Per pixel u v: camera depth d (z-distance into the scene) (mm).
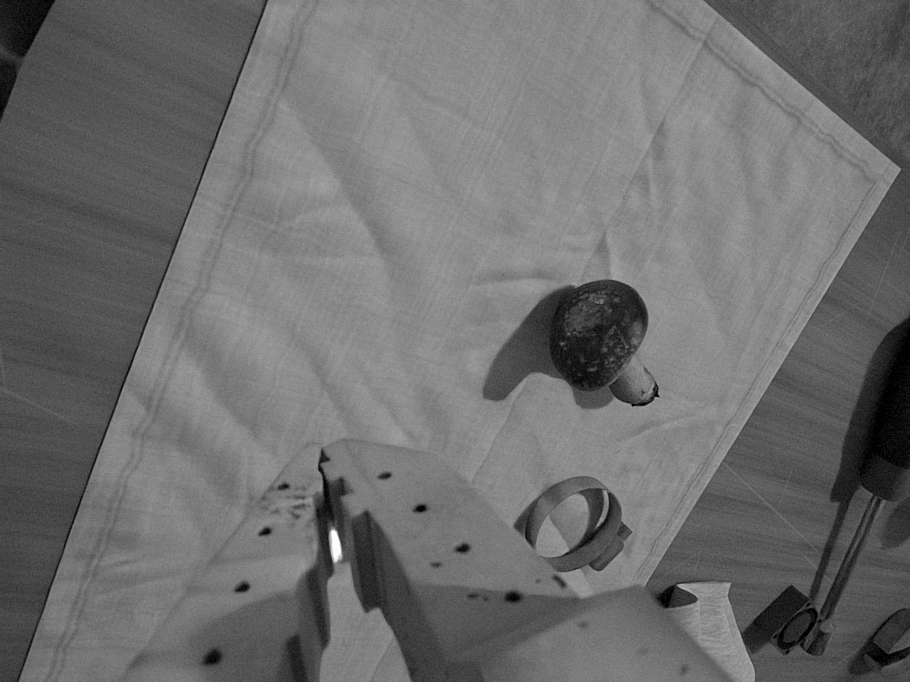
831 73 1418
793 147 258
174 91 167
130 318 185
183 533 219
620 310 221
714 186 250
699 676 53
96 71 159
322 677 272
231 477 218
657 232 248
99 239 174
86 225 172
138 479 205
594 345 221
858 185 281
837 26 1374
